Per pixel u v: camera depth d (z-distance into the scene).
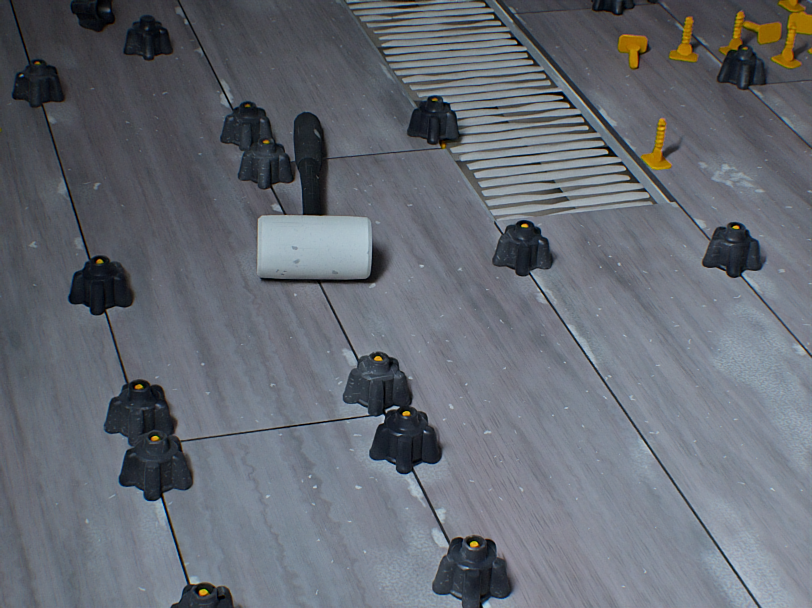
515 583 1.332
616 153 1.965
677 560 1.365
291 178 1.837
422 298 1.665
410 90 2.070
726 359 1.606
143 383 1.457
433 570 1.339
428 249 1.742
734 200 1.862
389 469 1.441
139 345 1.572
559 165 1.925
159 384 1.524
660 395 1.552
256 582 1.317
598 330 1.635
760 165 1.934
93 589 1.301
